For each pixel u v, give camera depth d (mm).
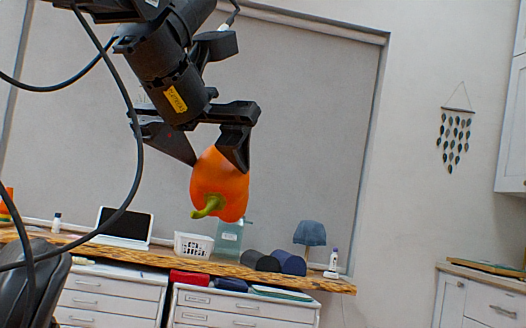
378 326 3389
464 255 3480
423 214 3450
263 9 3443
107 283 2676
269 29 3437
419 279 3434
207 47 683
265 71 3426
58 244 2805
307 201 3438
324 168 3459
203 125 3363
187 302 2722
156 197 3311
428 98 3478
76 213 3244
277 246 3403
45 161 3229
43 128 3233
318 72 3472
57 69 3254
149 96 649
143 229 3128
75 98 3263
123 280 2687
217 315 2741
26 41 3297
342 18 3416
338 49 3495
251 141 3400
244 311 2761
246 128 651
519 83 3428
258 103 3413
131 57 608
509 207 3531
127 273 2756
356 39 3486
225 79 3390
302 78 3457
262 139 3410
